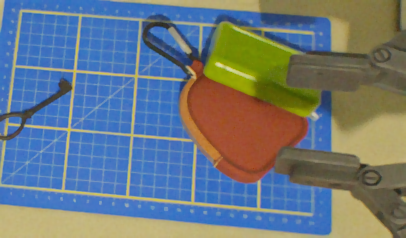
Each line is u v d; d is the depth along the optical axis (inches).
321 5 20.79
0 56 20.67
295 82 14.62
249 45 19.19
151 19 20.78
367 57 13.74
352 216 19.07
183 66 19.29
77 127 19.98
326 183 13.39
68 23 20.86
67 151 19.80
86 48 20.62
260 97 18.59
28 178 19.63
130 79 20.30
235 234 19.08
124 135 19.85
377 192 12.84
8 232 19.36
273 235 19.03
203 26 20.65
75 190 19.48
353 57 13.85
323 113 19.78
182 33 20.62
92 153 19.75
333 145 19.63
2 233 19.36
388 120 19.76
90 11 20.93
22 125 19.85
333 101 19.97
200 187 19.36
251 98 19.05
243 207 19.16
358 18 20.63
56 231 19.31
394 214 12.56
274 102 18.55
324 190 19.19
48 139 19.92
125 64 20.43
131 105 20.08
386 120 19.76
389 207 12.69
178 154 19.64
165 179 19.46
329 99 19.88
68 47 20.65
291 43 20.39
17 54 20.66
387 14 20.62
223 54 18.56
